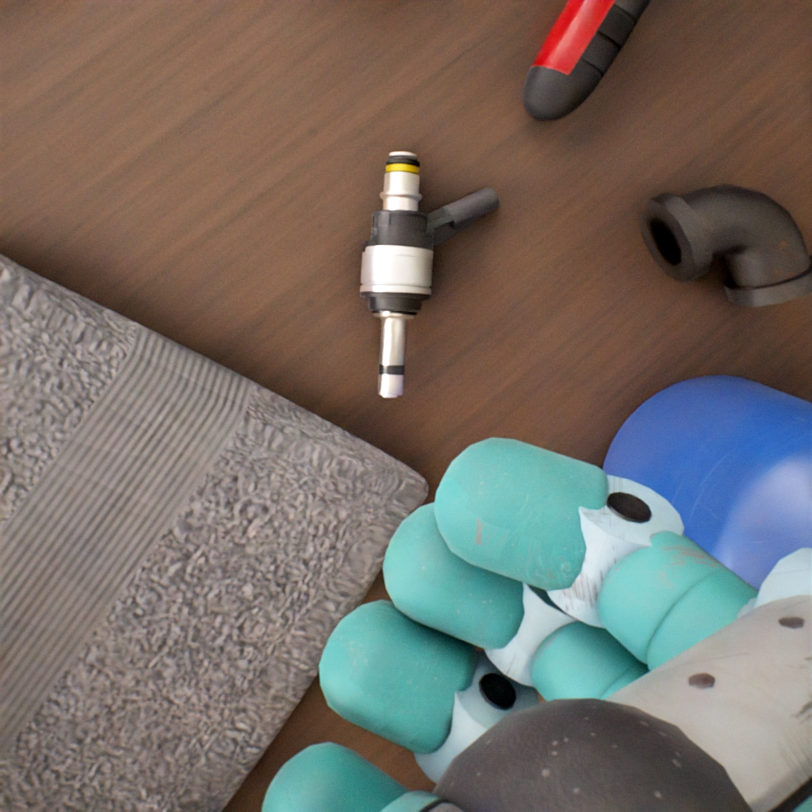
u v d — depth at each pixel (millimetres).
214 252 236
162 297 234
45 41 220
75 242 227
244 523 230
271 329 242
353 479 237
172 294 234
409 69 244
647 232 261
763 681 66
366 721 135
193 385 224
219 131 233
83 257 228
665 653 108
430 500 259
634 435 259
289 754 256
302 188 240
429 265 234
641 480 244
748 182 274
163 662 229
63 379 214
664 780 54
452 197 250
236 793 254
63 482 215
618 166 262
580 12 232
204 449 225
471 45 247
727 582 111
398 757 265
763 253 249
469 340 256
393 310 229
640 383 272
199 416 224
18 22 218
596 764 55
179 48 228
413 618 138
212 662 233
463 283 254
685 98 265
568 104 234
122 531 220
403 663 135
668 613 110
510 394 261
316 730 258
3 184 221
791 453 207
